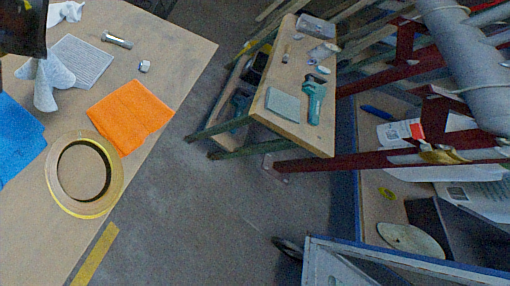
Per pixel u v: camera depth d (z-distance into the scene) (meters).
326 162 0.859
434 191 0.858
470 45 0.582
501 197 0.722
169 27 0.671
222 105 1.122
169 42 0.617
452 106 0.552
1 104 0.429
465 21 0.643
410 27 0.811
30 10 0.197
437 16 0.721
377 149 0.976
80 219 0.315
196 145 1.156
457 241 0.742
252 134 1.213
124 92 0.465
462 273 0.463
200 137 1.049
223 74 1.540
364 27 1.310
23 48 0.218
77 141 0.356
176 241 0.867
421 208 0.771
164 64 0.552
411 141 0.652
